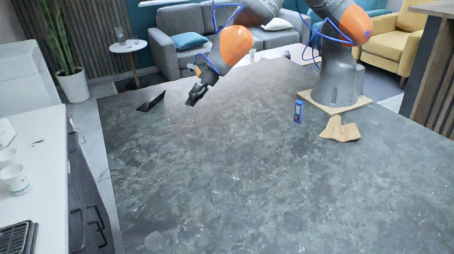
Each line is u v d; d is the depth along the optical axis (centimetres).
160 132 137.2
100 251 124.0
